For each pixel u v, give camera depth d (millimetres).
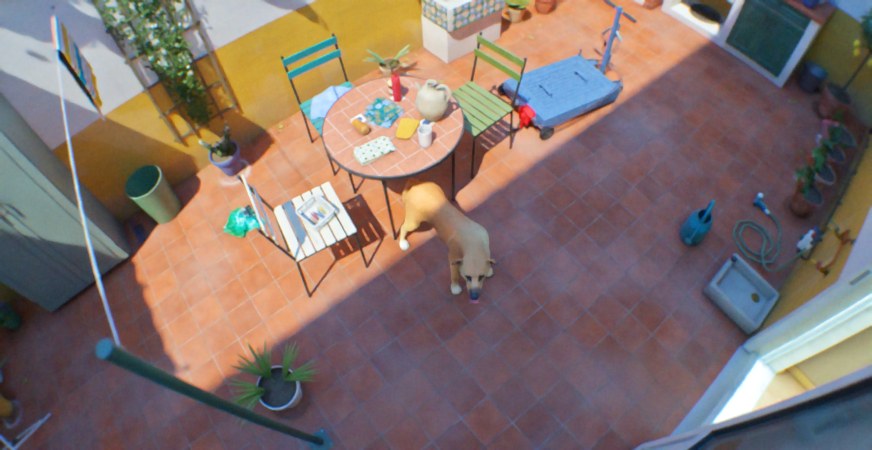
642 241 2881
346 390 2439
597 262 2813
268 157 3385
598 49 3999
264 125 3501
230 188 3238
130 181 2867
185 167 3232
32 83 2007
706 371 2387
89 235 2534
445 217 2409
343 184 3211
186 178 3306
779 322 2120
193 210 3144
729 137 3379
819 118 3527
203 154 3274
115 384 2435
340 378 2477
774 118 3511
